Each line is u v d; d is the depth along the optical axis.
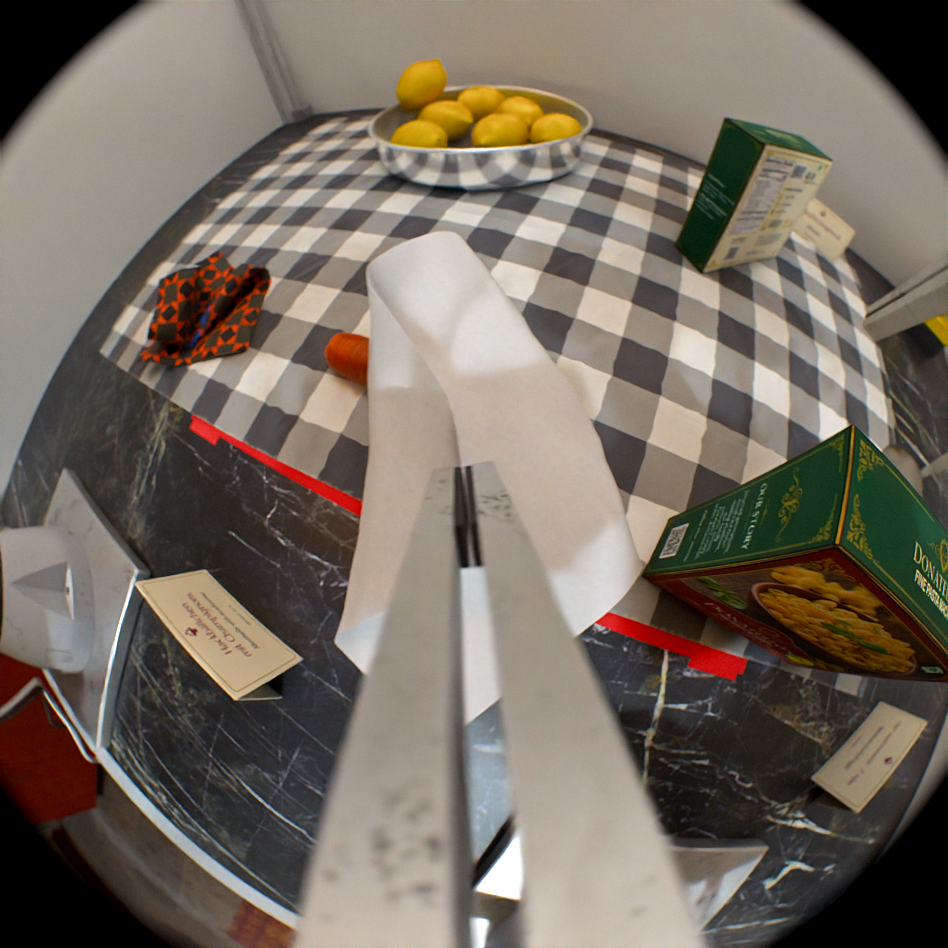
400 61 0.316
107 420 0.244
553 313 0.234
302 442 0.216
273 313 0.255
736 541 0.103
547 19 0.211
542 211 0.274
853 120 0.121
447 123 0.296
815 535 0.064
